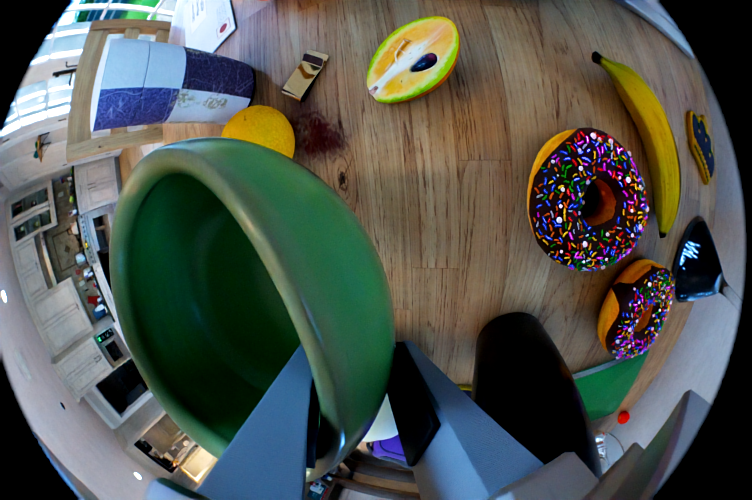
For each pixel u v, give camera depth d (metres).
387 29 0.131
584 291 0.145
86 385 1.087
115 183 1.980
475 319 0.192
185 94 0.120
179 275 0.094
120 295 0.056
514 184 0.145
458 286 0.188
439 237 0.180
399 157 0.169
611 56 0.065
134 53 0.059
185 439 2.603
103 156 1.610
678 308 0.083
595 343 0.151
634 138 0.084
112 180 1.923
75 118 0.153
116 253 0.052
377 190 0.184
